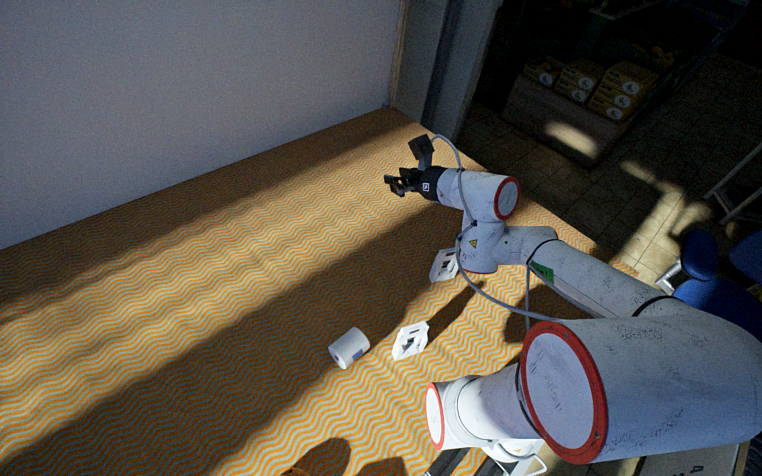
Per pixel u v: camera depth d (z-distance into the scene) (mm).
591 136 3136
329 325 986
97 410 781
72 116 920
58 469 708
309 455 783
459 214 1347
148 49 946
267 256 1103
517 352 1014
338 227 1220
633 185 3227
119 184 1107
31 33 779
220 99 1166
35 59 809
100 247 1040
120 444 748
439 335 1013
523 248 674
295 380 880
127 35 897
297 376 887
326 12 1240
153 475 723
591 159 3229
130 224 1107
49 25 791
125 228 1095
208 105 1150
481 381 539
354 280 1091
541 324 340
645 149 3680
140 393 814
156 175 1172
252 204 1231
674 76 3337
